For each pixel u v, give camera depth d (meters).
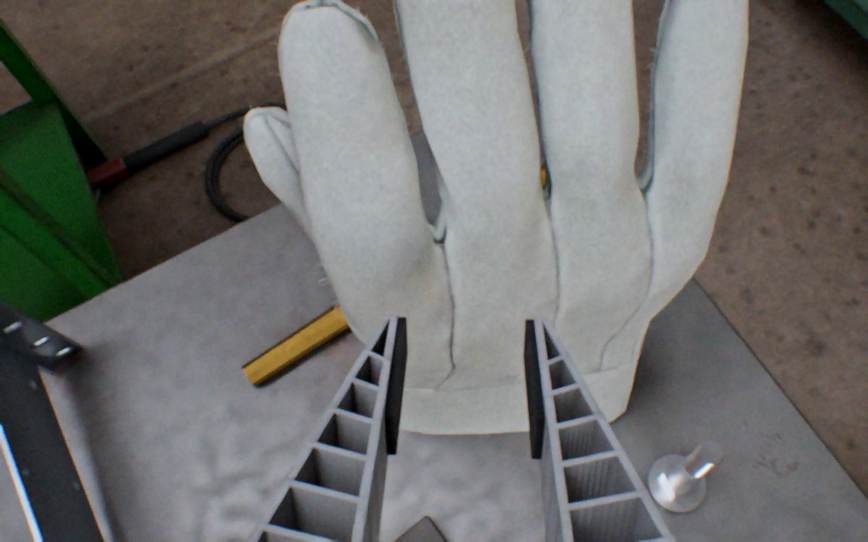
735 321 1.230
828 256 1.265
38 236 0.868
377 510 0.140
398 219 0.186
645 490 0.127
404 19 0.167
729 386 0.364
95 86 1.560
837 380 1.176
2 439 0.309
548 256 0.208
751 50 1.460
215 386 0.386
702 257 0.229
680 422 0.359
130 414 0.384
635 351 0.292
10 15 1.669
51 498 0.321
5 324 0.341
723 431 0.355
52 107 1.304
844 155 1.344
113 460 0.374
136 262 1.372
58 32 1.634
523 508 0.348
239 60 1.557
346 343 0.390
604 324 0.245
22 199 0.828
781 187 1.328
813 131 1.371
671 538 0.119
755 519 0.338
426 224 0.196
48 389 0.393
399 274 0.194
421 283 0.201
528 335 0.170
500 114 0.176
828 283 1.245
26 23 1.654
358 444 0.148
